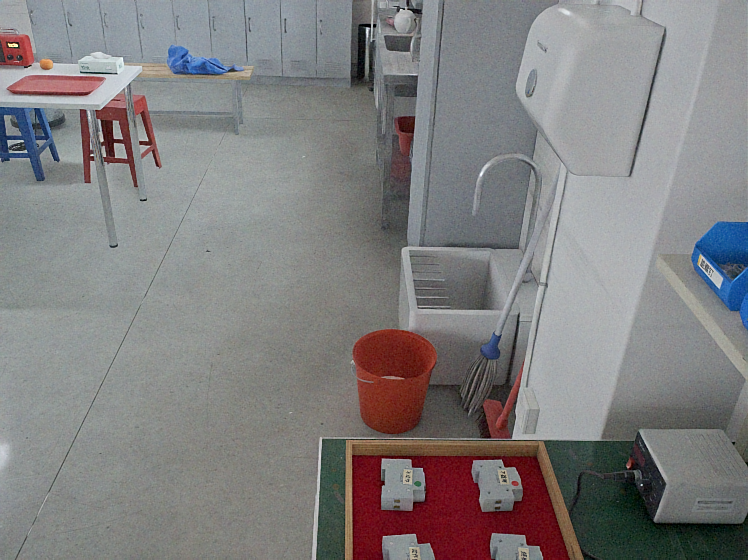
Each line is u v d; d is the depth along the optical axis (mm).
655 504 1023
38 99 2984
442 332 2411
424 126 2737
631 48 1058
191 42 5857
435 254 2789
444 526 1015
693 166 1031
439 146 2639
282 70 6015
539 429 1701
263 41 5868
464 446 1131
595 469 1134
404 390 2184
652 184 1100
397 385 2166
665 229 1083
